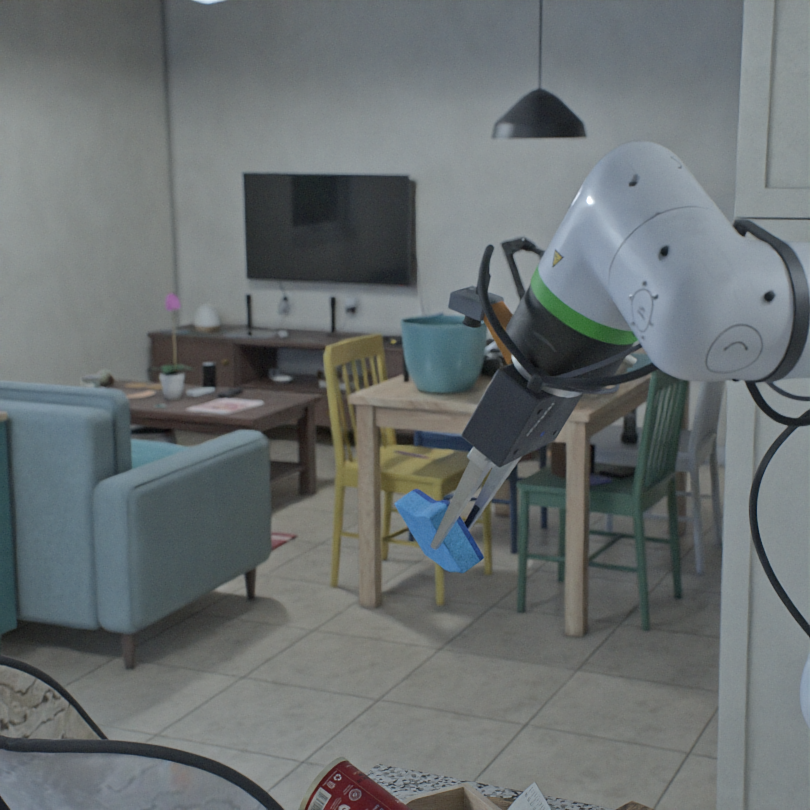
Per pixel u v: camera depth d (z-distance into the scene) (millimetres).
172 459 4766
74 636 4920
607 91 7150
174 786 1985
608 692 4399
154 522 4573
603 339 1201
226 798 2030
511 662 4641
